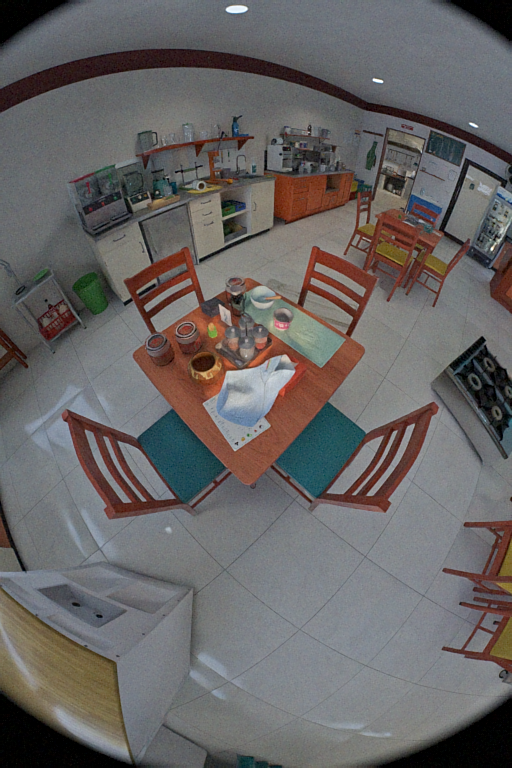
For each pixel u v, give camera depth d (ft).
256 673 1.990
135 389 5.536
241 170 8.559
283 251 9.284
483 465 4.147
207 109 5.369
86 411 5.134
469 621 1.842
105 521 3.700
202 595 3.043
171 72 3.365
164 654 1.391
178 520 3.888
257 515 3.998
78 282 6.503
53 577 1.614
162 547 3.545
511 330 7.204
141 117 4.252
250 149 8.007
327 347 3.132
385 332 6.671
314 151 9.623
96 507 3.844
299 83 6.065
